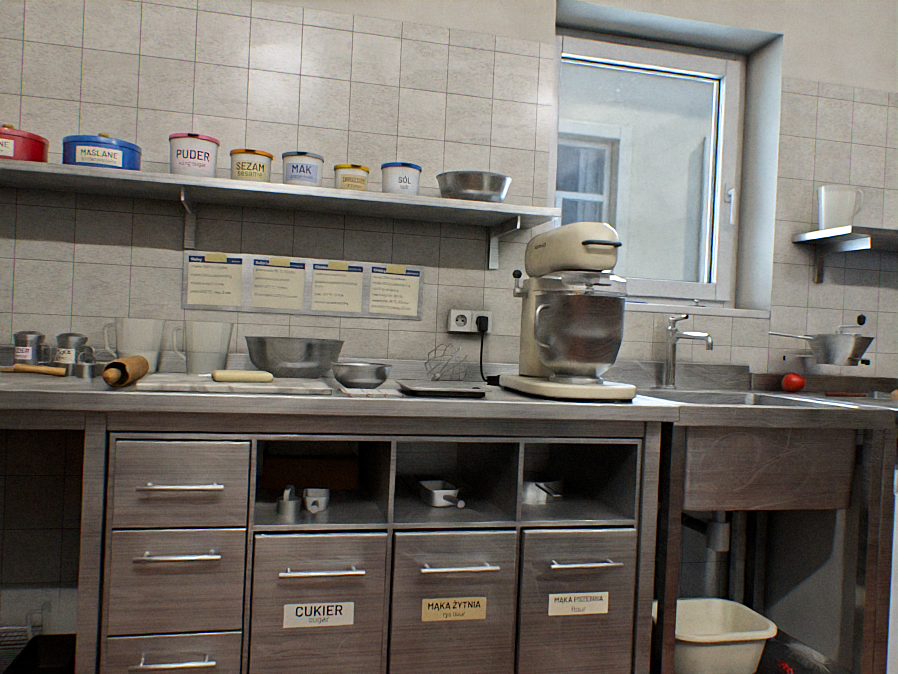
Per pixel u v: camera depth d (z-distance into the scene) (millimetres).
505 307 2435
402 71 2341
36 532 2121
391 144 2337
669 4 2556
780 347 2679
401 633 1704
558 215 2173
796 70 2677
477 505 1938
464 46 2387
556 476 2122
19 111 2091
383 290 2334
